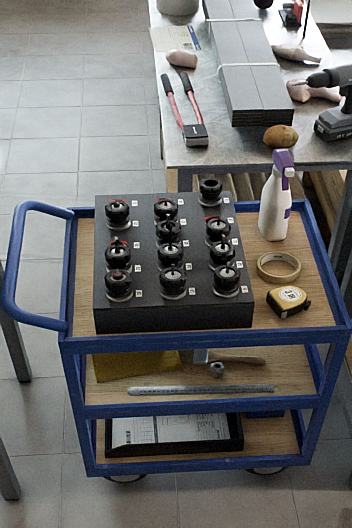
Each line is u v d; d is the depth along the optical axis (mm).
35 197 3032
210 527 1935
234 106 1955
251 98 1988
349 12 3975
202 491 2015
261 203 1638
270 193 1574
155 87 3756
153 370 1706
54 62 3958
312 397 1631
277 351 1759
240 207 1745
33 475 2047
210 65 2321
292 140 1921
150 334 1416
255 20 2377
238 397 1654
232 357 1727
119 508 1974
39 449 2112
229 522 1946
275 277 1542
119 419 1961
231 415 1975
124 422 1954
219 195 1630
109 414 1625
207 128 2032
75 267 1591
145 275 1452
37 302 2566
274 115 1963
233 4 2475
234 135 2006
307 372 1711
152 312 1398
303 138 1998
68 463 2078
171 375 1700
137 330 1440
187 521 1947
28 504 1980
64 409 2220
